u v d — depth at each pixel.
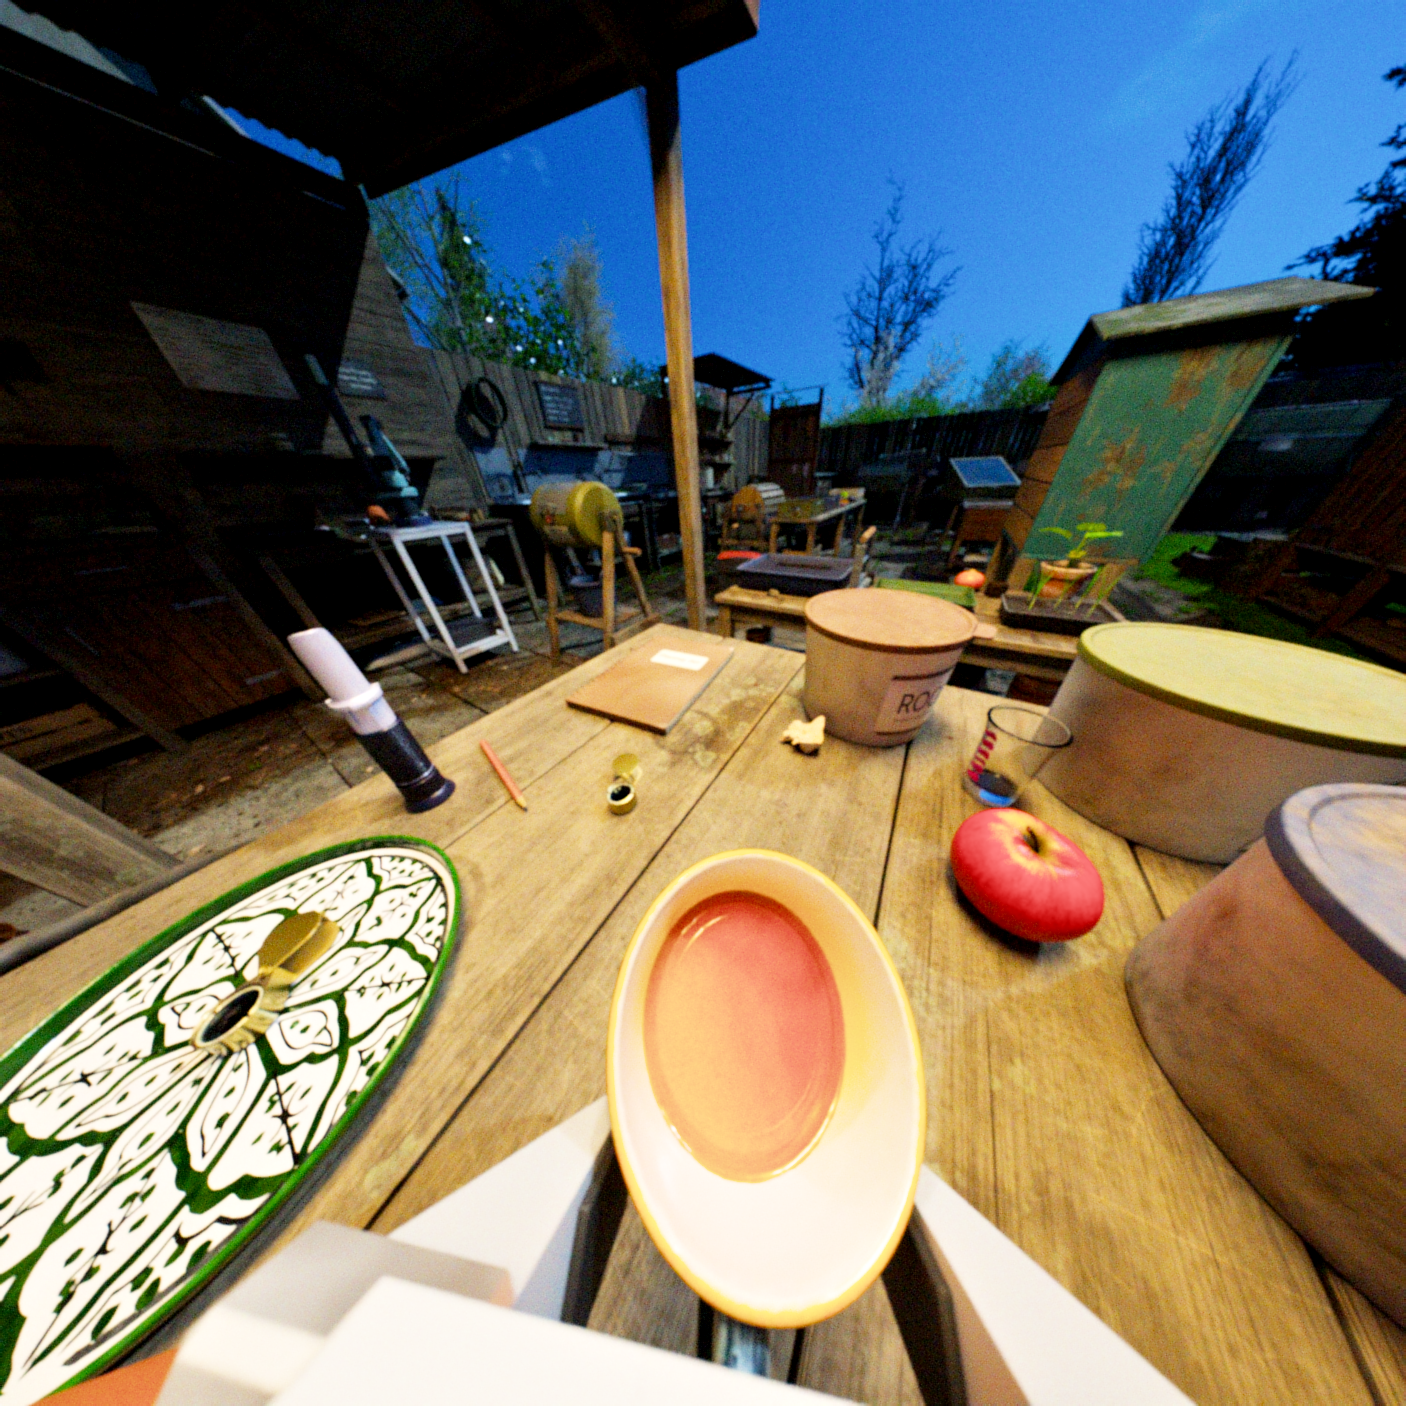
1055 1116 0.144
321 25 1.246
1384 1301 0.107
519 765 0.337
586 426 3.570
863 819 0.269
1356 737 0.161
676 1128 0.074
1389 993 0.096
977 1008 0.173
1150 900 0.211
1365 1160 0.102
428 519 1.845
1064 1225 0.123
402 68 1.374
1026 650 0.858
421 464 2.485
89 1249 0.122
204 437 1.752
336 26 1.233
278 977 0.179
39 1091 0.156
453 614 2.338
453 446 2.615
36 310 1.378
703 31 1.052
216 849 1.141
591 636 2.564
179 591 1.480
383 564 1.900
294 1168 0.135
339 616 2.284
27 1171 0.137
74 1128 0.146
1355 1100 0.102
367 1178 0.138
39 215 1.341
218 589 1.568
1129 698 0.221
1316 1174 0.112
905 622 0.305
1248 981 0.126
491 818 0.284
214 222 1.631
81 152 1.372
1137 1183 0.130
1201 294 1.088
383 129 1.693
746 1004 0.088
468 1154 0.142
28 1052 0.164
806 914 0.099
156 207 1.515
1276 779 0.185
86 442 1.431
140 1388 0.068
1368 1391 0.101
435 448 2.529
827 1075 0.081
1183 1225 0.122
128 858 0.605
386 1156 0.142
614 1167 0.063
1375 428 3.006
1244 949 0.128
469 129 1.462
